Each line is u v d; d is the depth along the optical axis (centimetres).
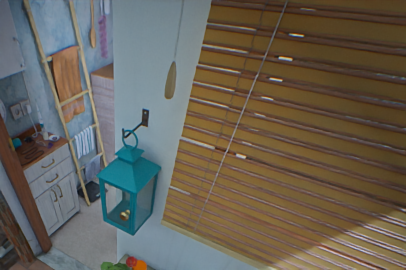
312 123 42.3
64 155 197.5
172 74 47.8
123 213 73.3
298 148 46.0
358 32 33.3
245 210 60.9
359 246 51.4
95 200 268.2
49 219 221.5
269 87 42.2
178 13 46.1
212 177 59.8
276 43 38.5
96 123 228.2
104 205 80.6
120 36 54.6
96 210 261.7
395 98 35.4
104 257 224.2
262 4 36.5
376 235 48.2
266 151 49.4
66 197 227.0
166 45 50.8
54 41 176.3
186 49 49.4
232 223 65.3
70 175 215.7
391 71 33.9
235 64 43.1
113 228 245.9
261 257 67.5
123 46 55.7
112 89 215.9
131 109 65.6
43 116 198.8
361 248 51.4
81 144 224.0
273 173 51.1
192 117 53.1
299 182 49.5
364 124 38.7
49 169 192.0
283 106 42.9
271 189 53.6
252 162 51.9
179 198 69.5
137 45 53.9
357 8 32.0
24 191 170.4
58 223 234.9
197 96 49.6
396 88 34.8
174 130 62.8
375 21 31.9
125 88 62.4
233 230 66.6
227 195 60.8
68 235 240.5
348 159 42.9
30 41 162.5
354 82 36.7
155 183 77.1
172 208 74.0
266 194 55.1
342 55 35.5
